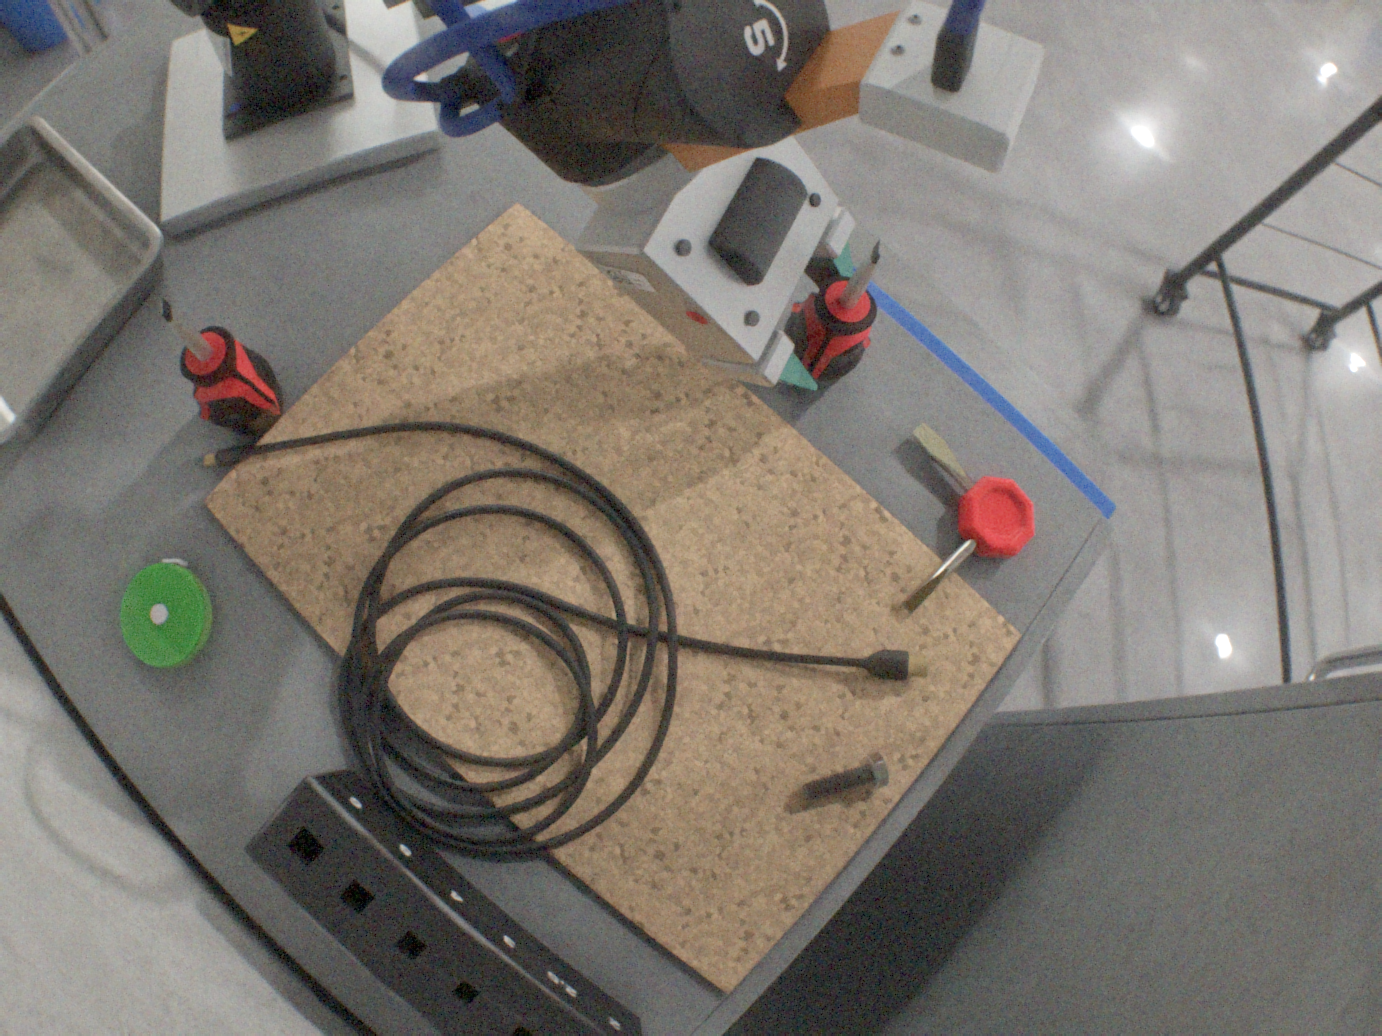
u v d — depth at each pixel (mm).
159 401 368
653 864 346
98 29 907
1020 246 1422
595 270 404
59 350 363
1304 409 1445
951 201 1425
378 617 352
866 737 369
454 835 337
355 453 370
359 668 345
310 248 395
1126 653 1270
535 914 339
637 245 265
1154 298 1443
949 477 406
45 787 269
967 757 634
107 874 263
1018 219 1437
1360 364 1510
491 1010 273
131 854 293
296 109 390
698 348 335
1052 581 400
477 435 377
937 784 372
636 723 359
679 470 386
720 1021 336
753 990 341
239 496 359
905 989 428
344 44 403
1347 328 1529
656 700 362
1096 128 1535
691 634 370
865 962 498
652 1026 332
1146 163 1533
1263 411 1424
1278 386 1446
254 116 387
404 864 286
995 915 416
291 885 274
